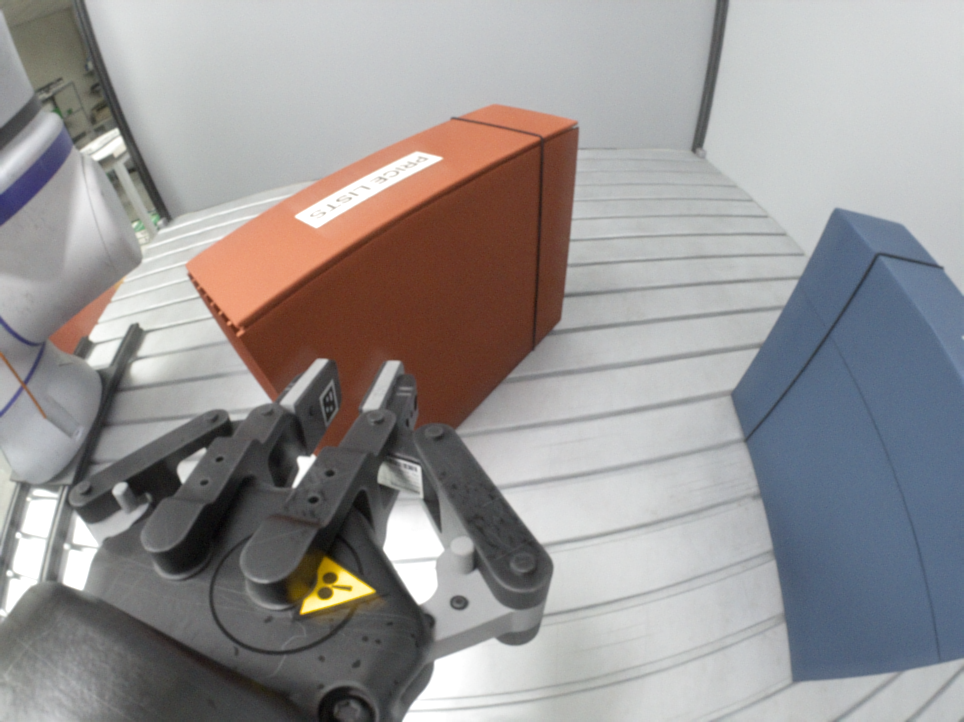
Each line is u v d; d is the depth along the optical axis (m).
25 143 0.184
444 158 0.252
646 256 0.556
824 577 0.211
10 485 1.168
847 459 0.210
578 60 0.662
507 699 0.249
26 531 0.304
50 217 0.238
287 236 0.204
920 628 0.109
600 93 0.718
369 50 0.611
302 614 0.061
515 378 0.438
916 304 0.149
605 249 0.569
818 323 0.249
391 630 0.060
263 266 0.188
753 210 0.648
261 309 0.170
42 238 0.239
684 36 0.611
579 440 0.380
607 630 0.269
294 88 0.640
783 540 0.274
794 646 0.221
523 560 0.072
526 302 0.382
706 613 0.265
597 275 0.532
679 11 0.569
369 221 0.205
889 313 0.172
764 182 0.627
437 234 0.240
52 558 0.276
